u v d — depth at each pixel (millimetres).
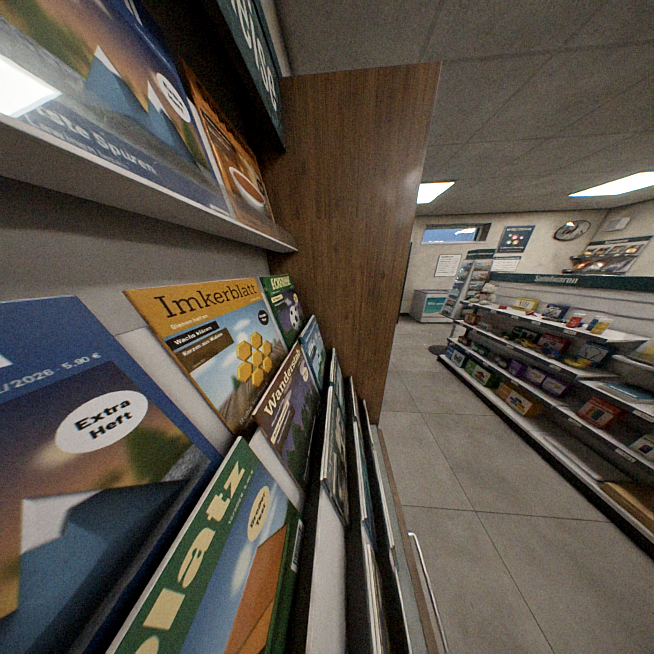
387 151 416
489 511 812
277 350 359
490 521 780
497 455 1052
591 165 1712
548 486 900
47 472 82
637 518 705
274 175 452
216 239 323
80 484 91
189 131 218
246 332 266
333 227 497
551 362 1008
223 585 120
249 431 231
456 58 818
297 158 433
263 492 178
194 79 241
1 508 71
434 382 1732
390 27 709
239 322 254
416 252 3547
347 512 337
